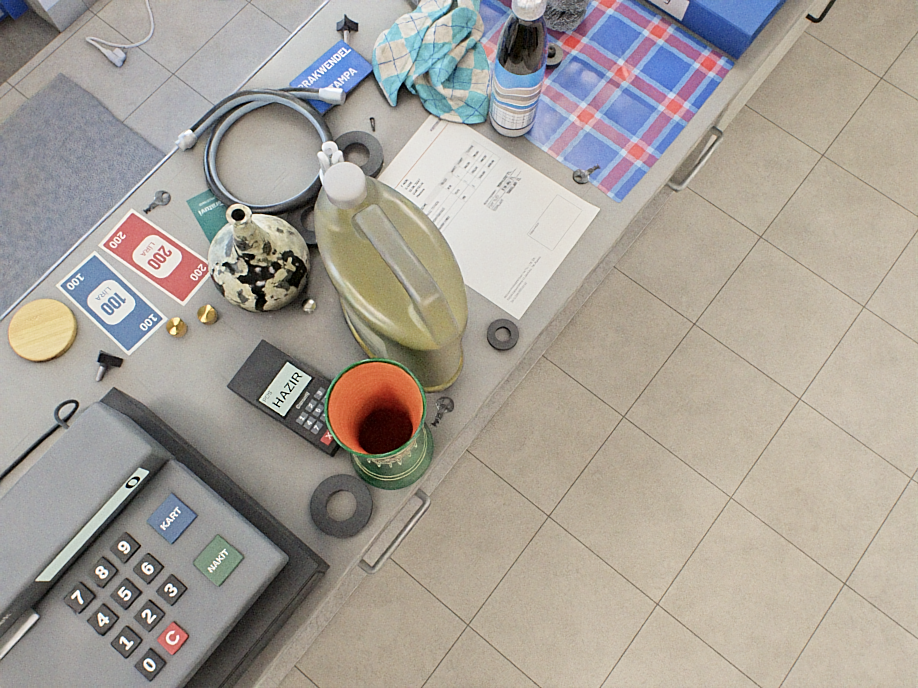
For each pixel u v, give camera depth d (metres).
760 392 2.036
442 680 1.833
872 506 1.954
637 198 1.138
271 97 1.146
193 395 1.050
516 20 0.949
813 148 2.242
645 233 2.163
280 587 0.885
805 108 2.279
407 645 1.854
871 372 2.053
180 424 1.039
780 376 2.049
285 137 1.163
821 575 1.906
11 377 1.055
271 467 1.023
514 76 1.020
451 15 1.151
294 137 1.163
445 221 1.125
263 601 0.880
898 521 1.945
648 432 2.004
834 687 1.835
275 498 1.011
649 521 1.940
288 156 1.154
